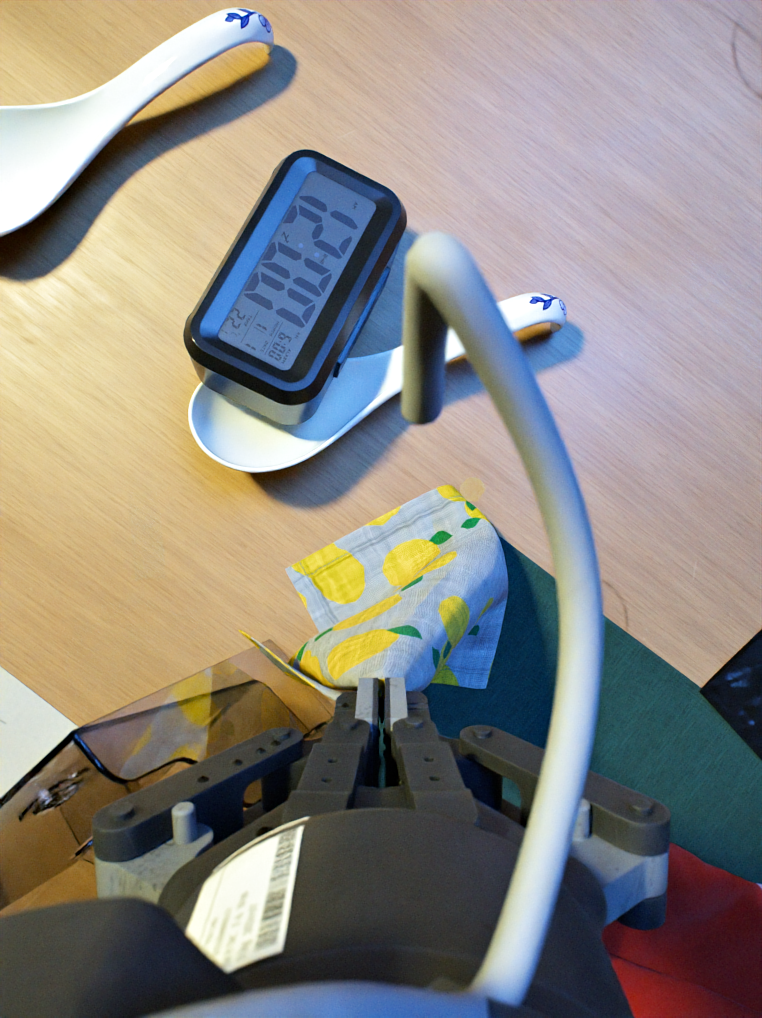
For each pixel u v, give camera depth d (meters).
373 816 0.104
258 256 0.357
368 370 0.400
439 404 0.076
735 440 0.428
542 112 0.419
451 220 0.417
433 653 0.280
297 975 0.076
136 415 0.412
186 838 0.154
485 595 0.351
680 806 0.430
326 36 0.412
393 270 0.417
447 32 0.415
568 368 0.422
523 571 0.423
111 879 0.148
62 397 0.410
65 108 0.386
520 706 0.425
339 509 0.418
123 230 0.409
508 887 0.094
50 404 0.409
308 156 0.369
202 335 0.344
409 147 0.416
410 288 0.059
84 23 0.406
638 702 0.428
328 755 0.168
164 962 0.051
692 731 0.430
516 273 0.420
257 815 0.187
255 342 0.349
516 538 0.423
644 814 0.150
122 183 0.409
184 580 0.415
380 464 0.419
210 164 0.411
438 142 0.416
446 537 0.412
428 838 0.100
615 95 0.420
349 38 0.413
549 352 0.422
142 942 0.051
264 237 0.359
